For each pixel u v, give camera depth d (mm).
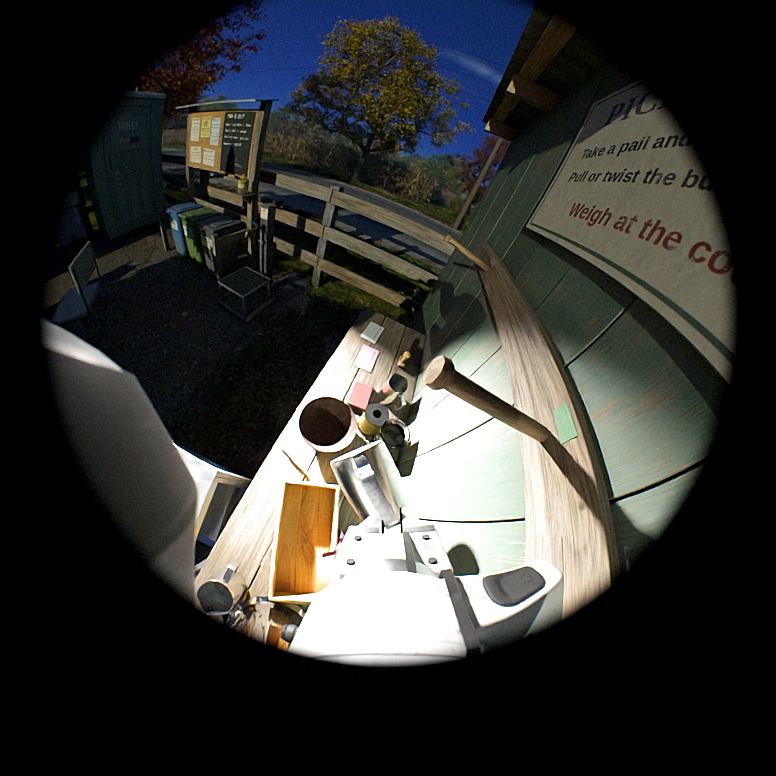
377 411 584
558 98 386
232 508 611
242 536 257
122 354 853
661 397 73
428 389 656
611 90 139
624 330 131
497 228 676
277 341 1662
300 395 1401
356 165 13960
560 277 265
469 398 143
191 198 1798
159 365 1003
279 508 321
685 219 63
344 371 750
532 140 569
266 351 1531
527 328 278
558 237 277
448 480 293
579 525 72
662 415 67
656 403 76
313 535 321
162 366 1013
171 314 1326
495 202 835
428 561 74
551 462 134
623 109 116
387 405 706
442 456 359
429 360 814
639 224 119
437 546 90
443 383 136
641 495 51
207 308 1567
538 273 333
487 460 242
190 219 1473
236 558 210
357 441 570
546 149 428
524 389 227
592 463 97
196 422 912
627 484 67
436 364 143
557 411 160
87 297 596
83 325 703
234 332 1535
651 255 103
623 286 141
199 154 1393
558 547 72
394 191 15743
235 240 1711
